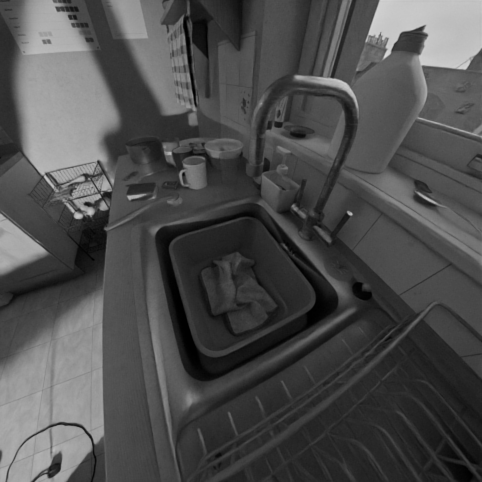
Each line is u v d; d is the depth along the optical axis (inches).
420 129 13.74
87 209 51.18
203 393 9.18
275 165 24.54
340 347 11.31
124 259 15.55
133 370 9.82
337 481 6.92
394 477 6.86
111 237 17.40
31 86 31.57
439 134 12.67
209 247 21.93
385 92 10.68
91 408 31.22
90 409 31.09
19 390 31.60
